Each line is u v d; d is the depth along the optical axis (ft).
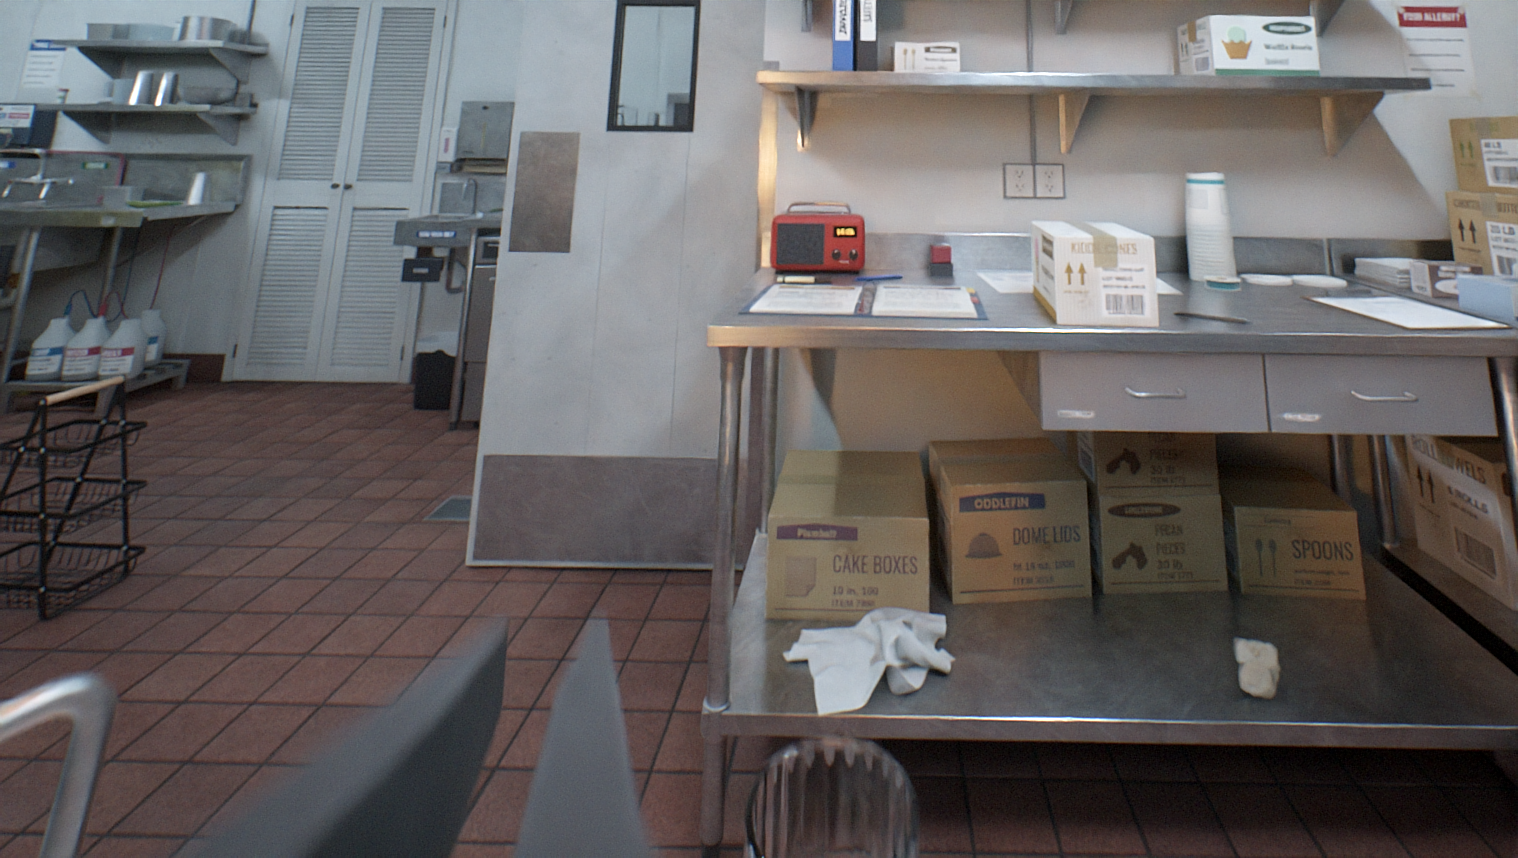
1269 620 5.173
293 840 0.195
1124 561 5.516
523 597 6.618
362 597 6.593
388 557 7.231
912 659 4.612
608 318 7.480
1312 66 6.502
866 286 5.952
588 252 7.610
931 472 6.159
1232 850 4.310
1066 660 4.747
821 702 4.357
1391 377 4.638
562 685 0.264
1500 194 6.155
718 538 4.476
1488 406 4.600
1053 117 7.175
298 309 12.658
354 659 5.804
